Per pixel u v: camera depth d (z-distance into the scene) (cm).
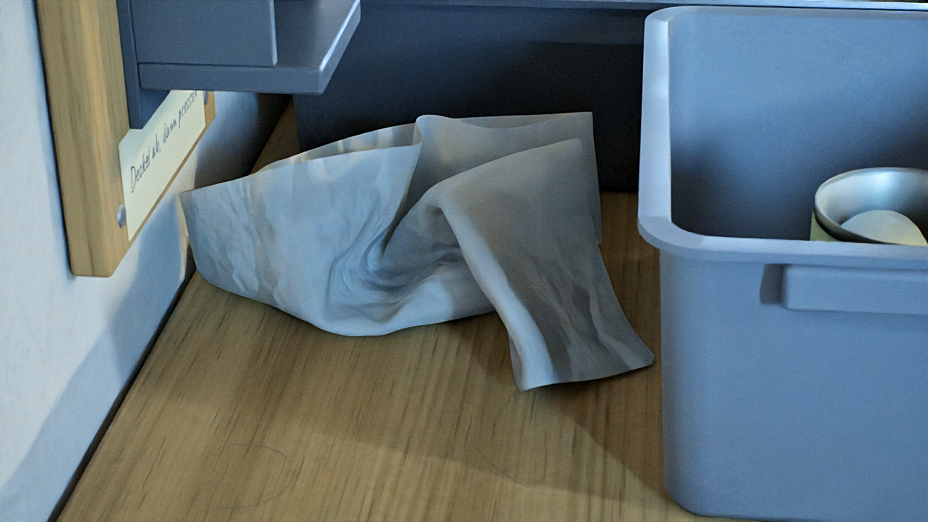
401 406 73.3
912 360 60.1
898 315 57.8
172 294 83.5
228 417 72.7
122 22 66.6
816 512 64.2
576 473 68.4
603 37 88.3
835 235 63.4
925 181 67.6
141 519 66.0
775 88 82.3
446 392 74.3
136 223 70.2
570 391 74.2
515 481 68.0
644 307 81.2
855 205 68.3
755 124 83.2
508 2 87.1
